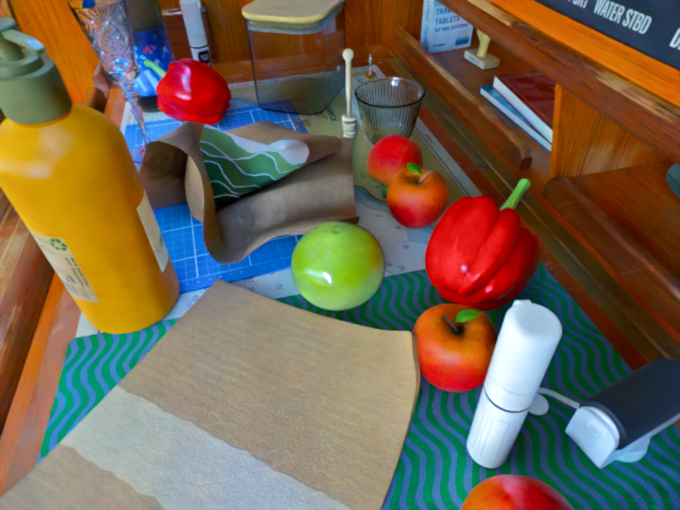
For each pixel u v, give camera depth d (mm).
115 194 314
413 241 471
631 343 372
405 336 329
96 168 295
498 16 417
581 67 329
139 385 351
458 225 370
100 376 364
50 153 282
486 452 287
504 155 581
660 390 277
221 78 640
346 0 835
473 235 359
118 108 724
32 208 298
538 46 369
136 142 634
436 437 317
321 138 565
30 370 375
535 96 644
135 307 376
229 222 491
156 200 465
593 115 494
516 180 542
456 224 373
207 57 711
